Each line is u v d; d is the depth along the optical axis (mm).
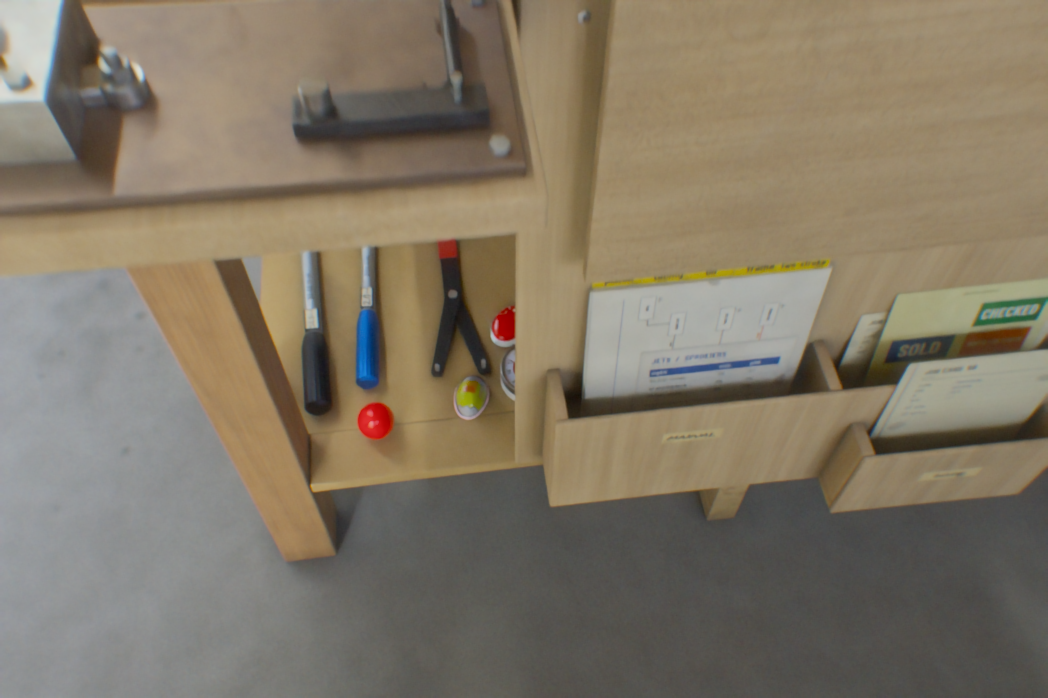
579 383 923
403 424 1161
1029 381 899
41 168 454
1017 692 1207
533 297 795
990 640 1242
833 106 609
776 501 1345
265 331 941
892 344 912
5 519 1325
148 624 1243
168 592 1267
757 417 897
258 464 1053
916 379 872
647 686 1201
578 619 1247
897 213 710
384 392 1186
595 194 647
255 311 903
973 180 690
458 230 472
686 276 793
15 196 444
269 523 1182
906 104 617
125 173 453
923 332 906
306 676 1206
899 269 833
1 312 1521
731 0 531
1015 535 1323
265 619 1246
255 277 1567
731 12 538
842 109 613
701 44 553
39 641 1233
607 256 705
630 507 1337
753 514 1333
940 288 866
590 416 926
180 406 1426
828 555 1301
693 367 885
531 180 465
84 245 448
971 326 908
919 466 934
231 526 1318
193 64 497
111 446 1388
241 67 497
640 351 858
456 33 489
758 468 994
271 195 456
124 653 1223
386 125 467
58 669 1213
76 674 1209
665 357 868
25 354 1477
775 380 918
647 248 704
